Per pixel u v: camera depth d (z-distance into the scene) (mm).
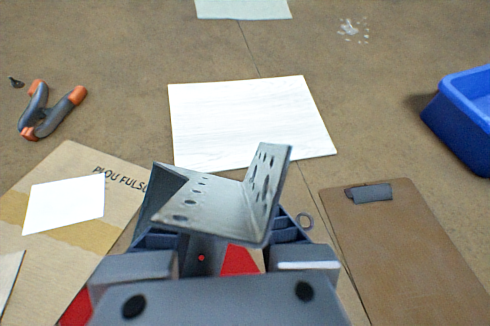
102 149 523
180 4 819
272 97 649
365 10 920
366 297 433
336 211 506
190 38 743
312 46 792
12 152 501
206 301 72
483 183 585
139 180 492
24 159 496
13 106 552
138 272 85
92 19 724
